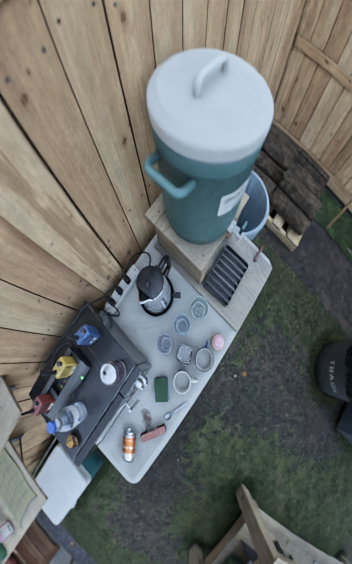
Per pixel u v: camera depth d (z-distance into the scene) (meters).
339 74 1.189
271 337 1.750
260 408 1.635
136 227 1.033
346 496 1.412
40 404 0.599
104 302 1.161
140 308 1.058
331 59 1.165
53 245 0.579
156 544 1.384
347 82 1.180
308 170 1.863
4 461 0.706
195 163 0.426
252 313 1.790
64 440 0.692
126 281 1.015
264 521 1.225
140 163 0.773
